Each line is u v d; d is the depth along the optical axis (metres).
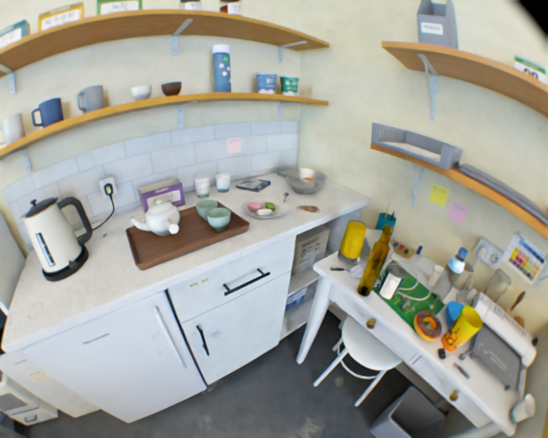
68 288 0.501
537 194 0.244
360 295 0.630
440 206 0.646
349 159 0.958
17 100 0.376
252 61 0.787
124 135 0.711
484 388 0.283
